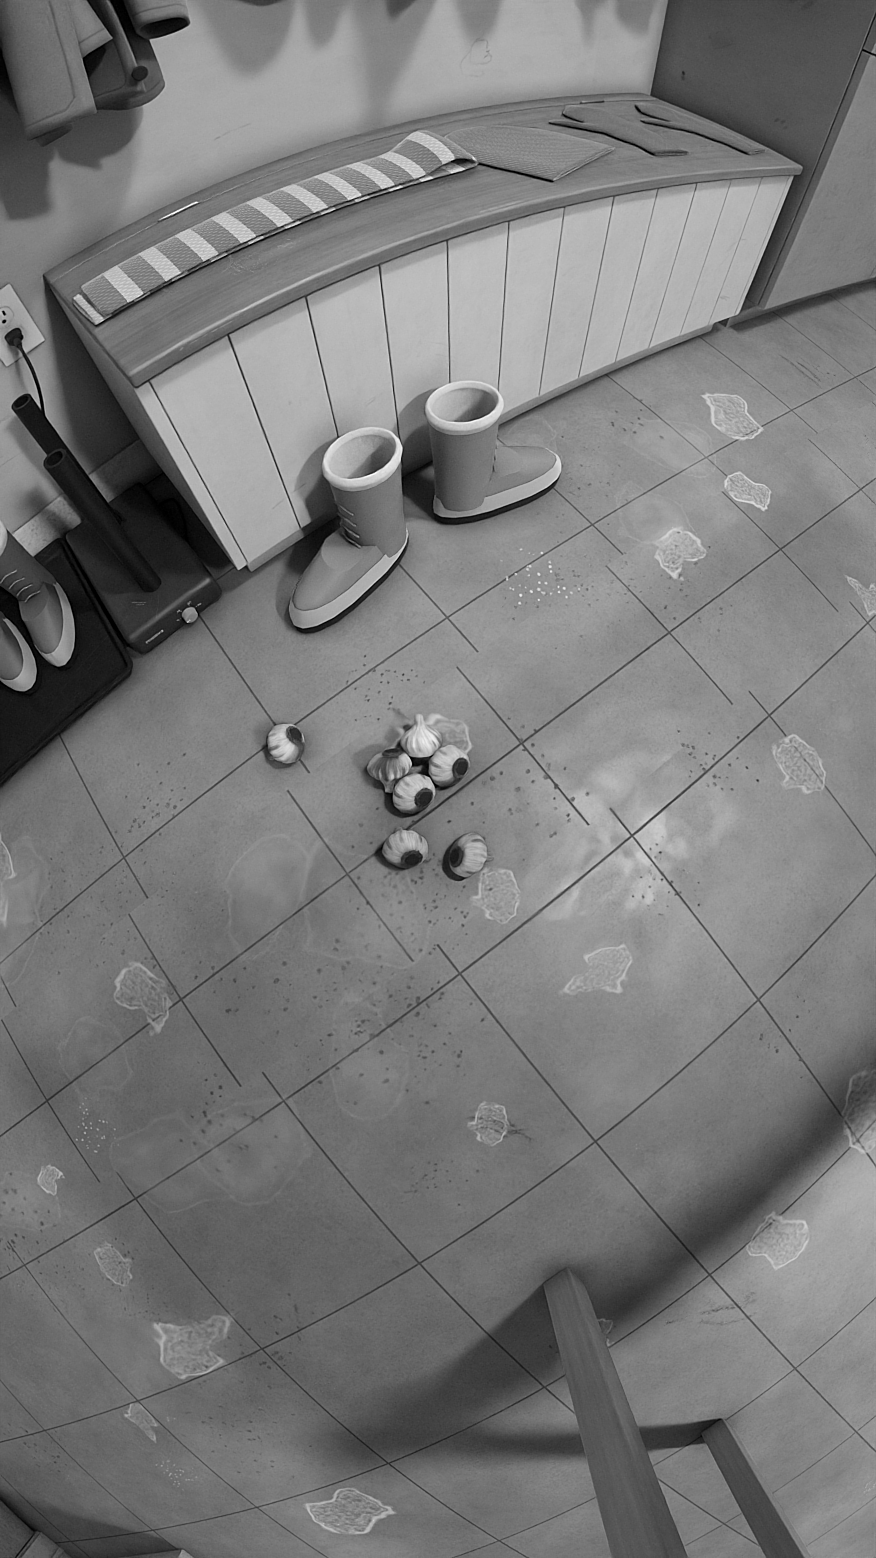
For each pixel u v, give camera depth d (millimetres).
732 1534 537
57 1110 745
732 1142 728
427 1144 740
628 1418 397
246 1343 669
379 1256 704
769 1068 749
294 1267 700
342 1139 742
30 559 802
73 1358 647
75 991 784
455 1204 721
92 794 845
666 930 794
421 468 956
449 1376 658
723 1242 695
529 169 529
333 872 817
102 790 846
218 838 829
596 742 850
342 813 834
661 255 715
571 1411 637
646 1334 666
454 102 587
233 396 574
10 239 449
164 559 859
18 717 874
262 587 911
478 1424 636
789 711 857
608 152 562
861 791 829
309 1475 607
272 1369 659
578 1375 475
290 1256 704
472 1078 758
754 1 355
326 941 798
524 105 614
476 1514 584
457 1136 741
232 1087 757
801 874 805
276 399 615
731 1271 684
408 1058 765
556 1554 550
